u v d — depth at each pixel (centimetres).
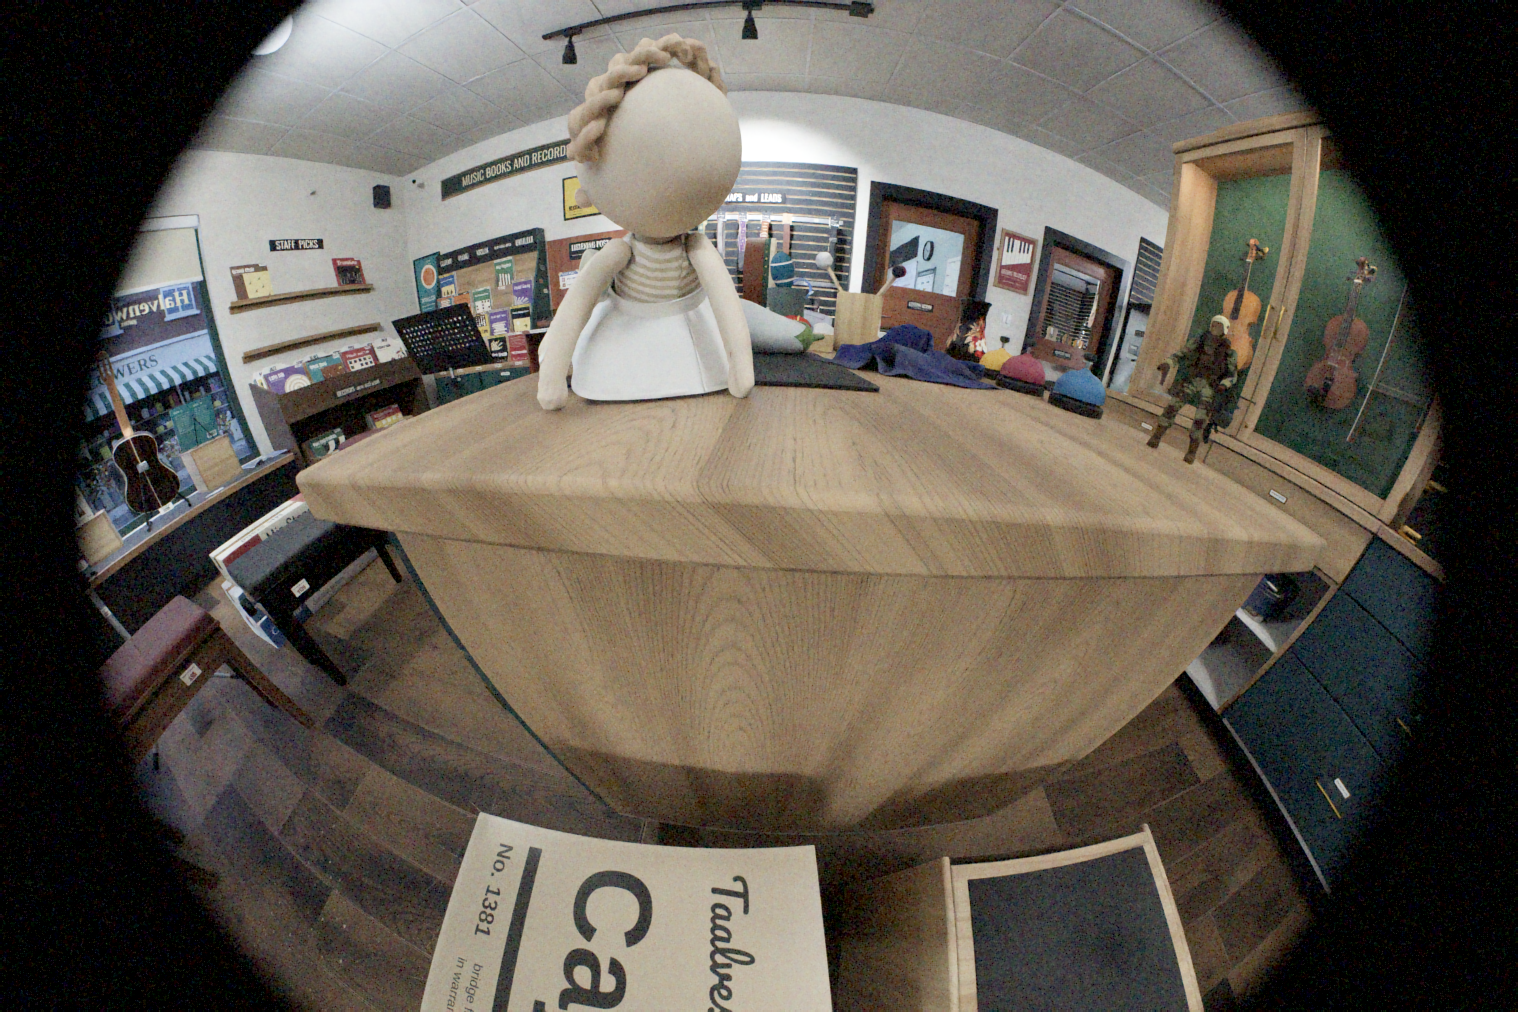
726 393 24.6
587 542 12.8
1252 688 46.8
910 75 135.1
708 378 23.2
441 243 228.0
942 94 147.1
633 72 8.4
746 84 165.8
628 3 79.4
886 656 20.4
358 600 97.0
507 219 224.5
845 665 21.0
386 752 56.2
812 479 12.4
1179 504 13.2
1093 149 142.4
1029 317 253.1
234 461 99.1
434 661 83.8
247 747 36.2
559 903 17.4
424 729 65.2
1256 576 16.2
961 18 76.1
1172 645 20.8
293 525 62.8
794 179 214.5
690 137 11.1
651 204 13.6
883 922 29.5
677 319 22.0
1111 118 102.2
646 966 14.6
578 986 12.3
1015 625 18.7
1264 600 50.6
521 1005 9.8
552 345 17.5
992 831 55.4
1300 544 10.8
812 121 187.0
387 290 218.5
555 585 18.6
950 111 164.8
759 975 14.7
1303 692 30.8
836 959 37.5
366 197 155.8
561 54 108.0
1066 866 20.4
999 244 224.5
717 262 19.1
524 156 193.2
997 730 27.1
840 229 233.4
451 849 43.9
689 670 22.1
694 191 13.6
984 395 35.1
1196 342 19.5
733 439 15.8
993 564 12.5
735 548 12.6
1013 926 17.1
